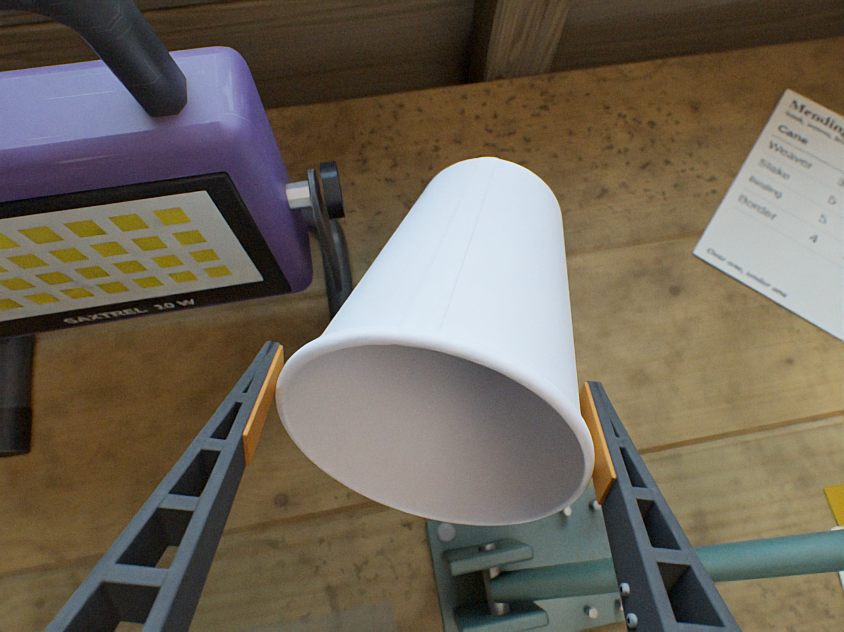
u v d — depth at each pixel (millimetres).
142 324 304
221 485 120
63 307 220
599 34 408
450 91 361
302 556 264
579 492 151
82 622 97
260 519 269
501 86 364
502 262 157
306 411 171
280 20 347
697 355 304
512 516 173
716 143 353
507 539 259
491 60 351
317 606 257
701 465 284
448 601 257
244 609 256
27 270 189
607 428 148
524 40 340
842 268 323
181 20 335
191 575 107
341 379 188
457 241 161
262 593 258
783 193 340
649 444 287
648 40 424
